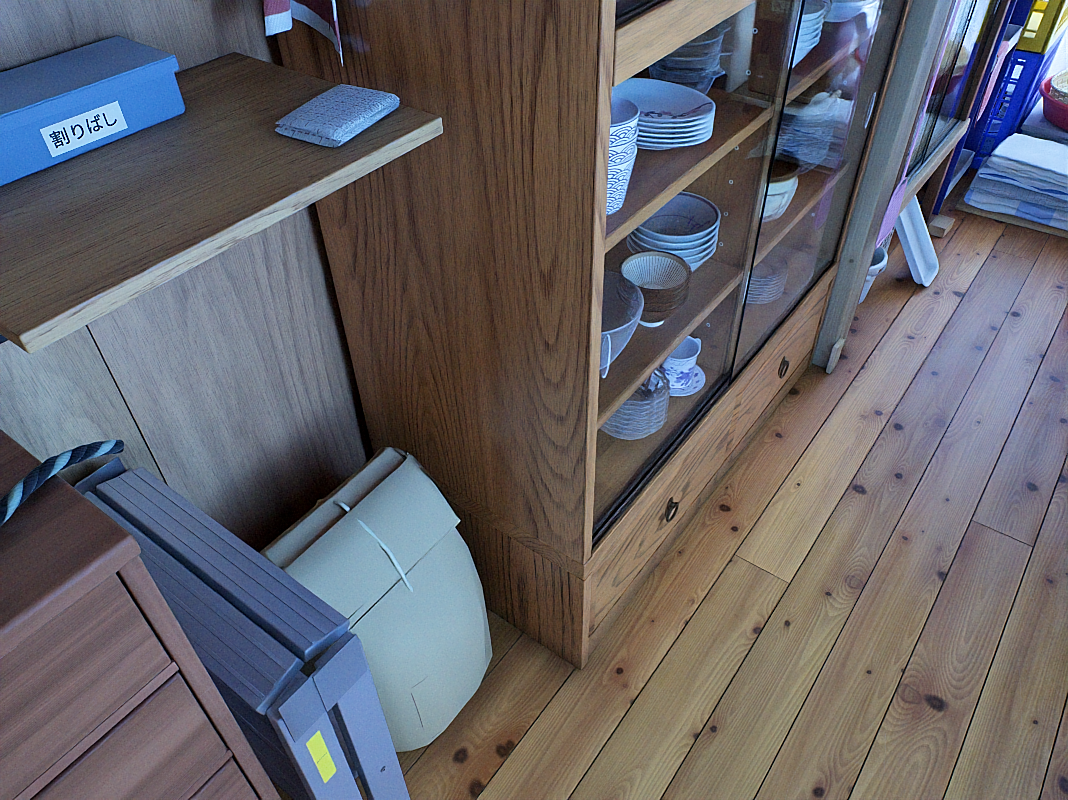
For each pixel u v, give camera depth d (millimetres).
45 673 512
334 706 785
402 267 973
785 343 1556
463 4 698
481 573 1324
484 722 1242
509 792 1165
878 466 1614
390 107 737
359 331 1123
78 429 903
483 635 1183
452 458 1166
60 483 549
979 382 1791
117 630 546
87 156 692
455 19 712
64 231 600
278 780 907
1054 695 1257
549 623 1274
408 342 1061
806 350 1742
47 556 504
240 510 1164
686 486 1382
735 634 1344
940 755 1192
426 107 796
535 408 970
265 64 843
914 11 1332
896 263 2145
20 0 697
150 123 730
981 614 1363
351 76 837
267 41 901
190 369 993
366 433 1334
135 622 557
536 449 1019
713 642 1334
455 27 717
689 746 1208
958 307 1996
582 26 639
